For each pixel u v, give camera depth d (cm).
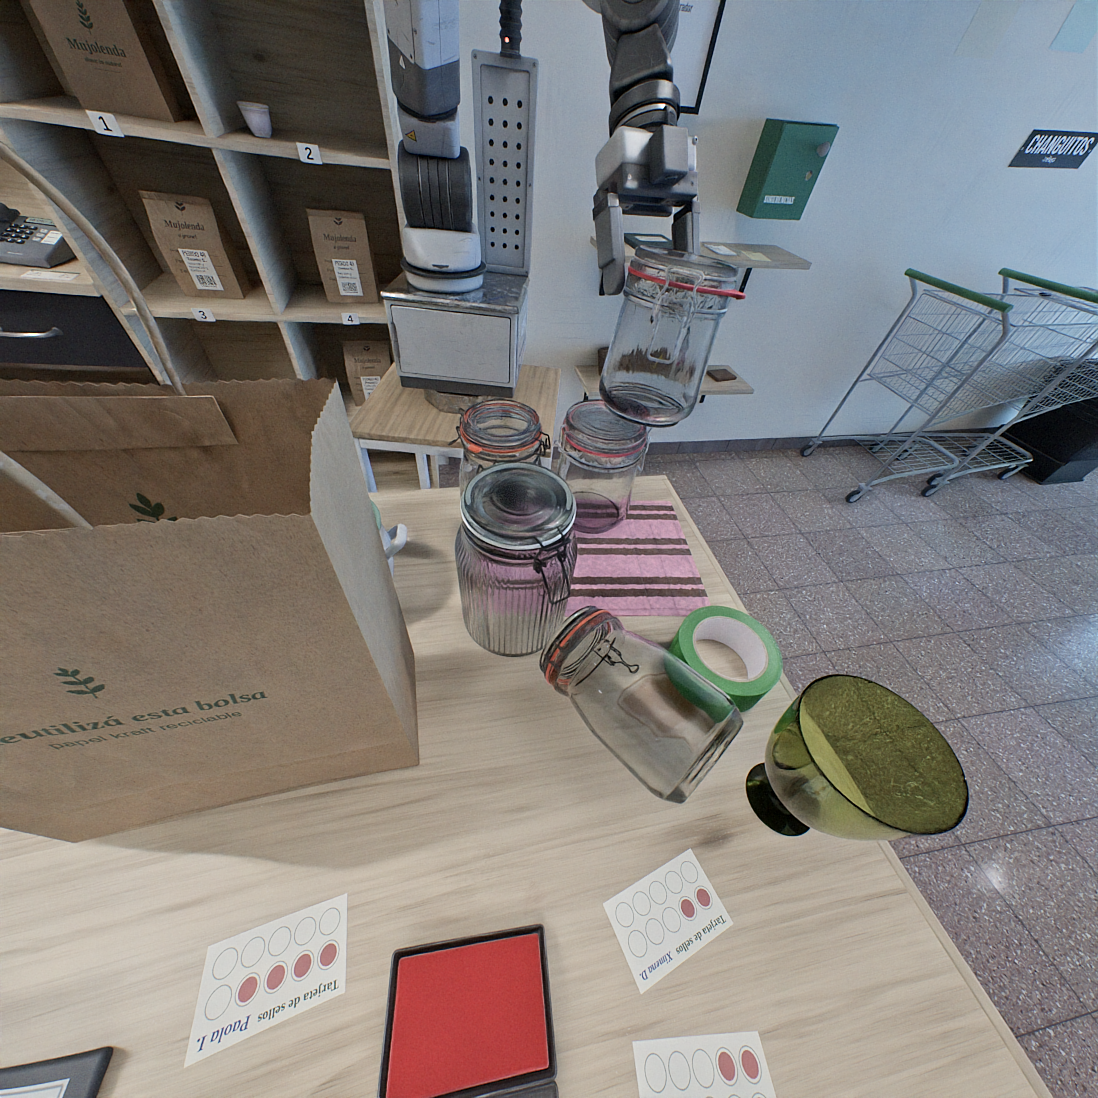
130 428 24.0
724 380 203.4
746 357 216.9
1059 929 116.8
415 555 58.6
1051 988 109.0
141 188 134.3
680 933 34.3
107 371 166.5
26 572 16.7
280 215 143.4
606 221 44.0
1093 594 202.4
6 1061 28.1
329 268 139.3
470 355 87.6
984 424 288.7
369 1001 30.5
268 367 175.4
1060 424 253.1
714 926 34.7
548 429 97.0
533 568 36.8
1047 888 122.5
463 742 42.7
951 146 170.4
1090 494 259.0
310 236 148.5
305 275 155.9
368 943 32.4
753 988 32.7
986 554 215.6
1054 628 186.5
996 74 158.4
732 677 50.1
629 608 55.3
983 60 154.9
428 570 57.0
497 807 39.1
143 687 22.7
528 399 105.4
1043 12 149.7
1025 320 217.8
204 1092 27.8
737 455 257.8
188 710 25.2
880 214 181.7
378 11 110.7
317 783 39.1
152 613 19.6
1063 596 199.9
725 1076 29.8
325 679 26.5
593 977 32.2
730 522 215.8
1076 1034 104.2
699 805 40.6
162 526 16.7
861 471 257.8
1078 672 172.2
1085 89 167.6
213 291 137.9
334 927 32.8
